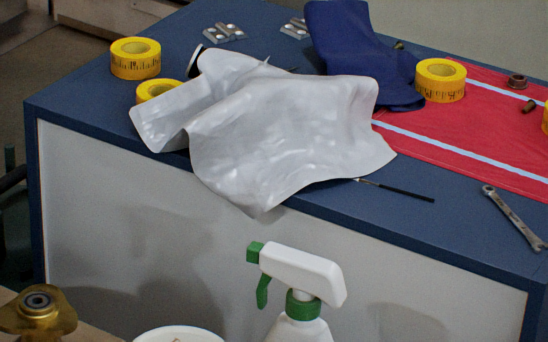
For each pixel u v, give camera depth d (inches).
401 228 55.35
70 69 147.48
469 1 106.69
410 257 55.90
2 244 78.74
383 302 57.79
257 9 74.70
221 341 53.80
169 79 63.74
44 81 144.64
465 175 59.43
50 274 69.29
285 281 46.96
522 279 52.70
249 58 64.39
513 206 57.27
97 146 63.15
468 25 107.71
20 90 142.54
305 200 57.02
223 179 58.43
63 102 63.88
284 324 47.95
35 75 145.84
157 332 54.15
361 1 69.83
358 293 58.34
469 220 56.12
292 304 47.13
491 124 63.76
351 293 58.56
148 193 62.68
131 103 64.08
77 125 62.58
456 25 108.32
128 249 65.15
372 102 62.01
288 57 69.36
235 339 63.86
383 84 66.31
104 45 153.31
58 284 69.29
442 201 57.38
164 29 71.78
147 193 62.71
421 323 57.15
